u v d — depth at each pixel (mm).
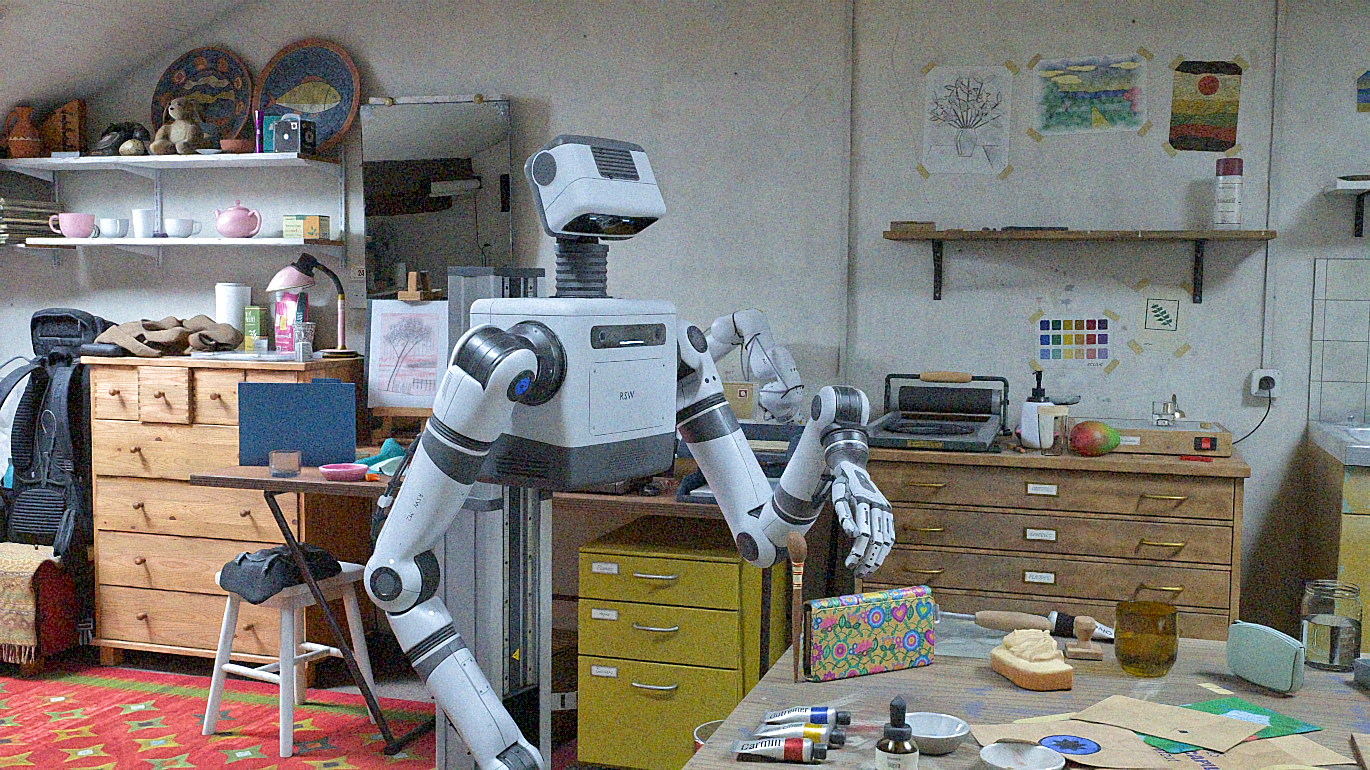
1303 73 3601
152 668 4382
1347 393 3616
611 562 3271
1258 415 3692
